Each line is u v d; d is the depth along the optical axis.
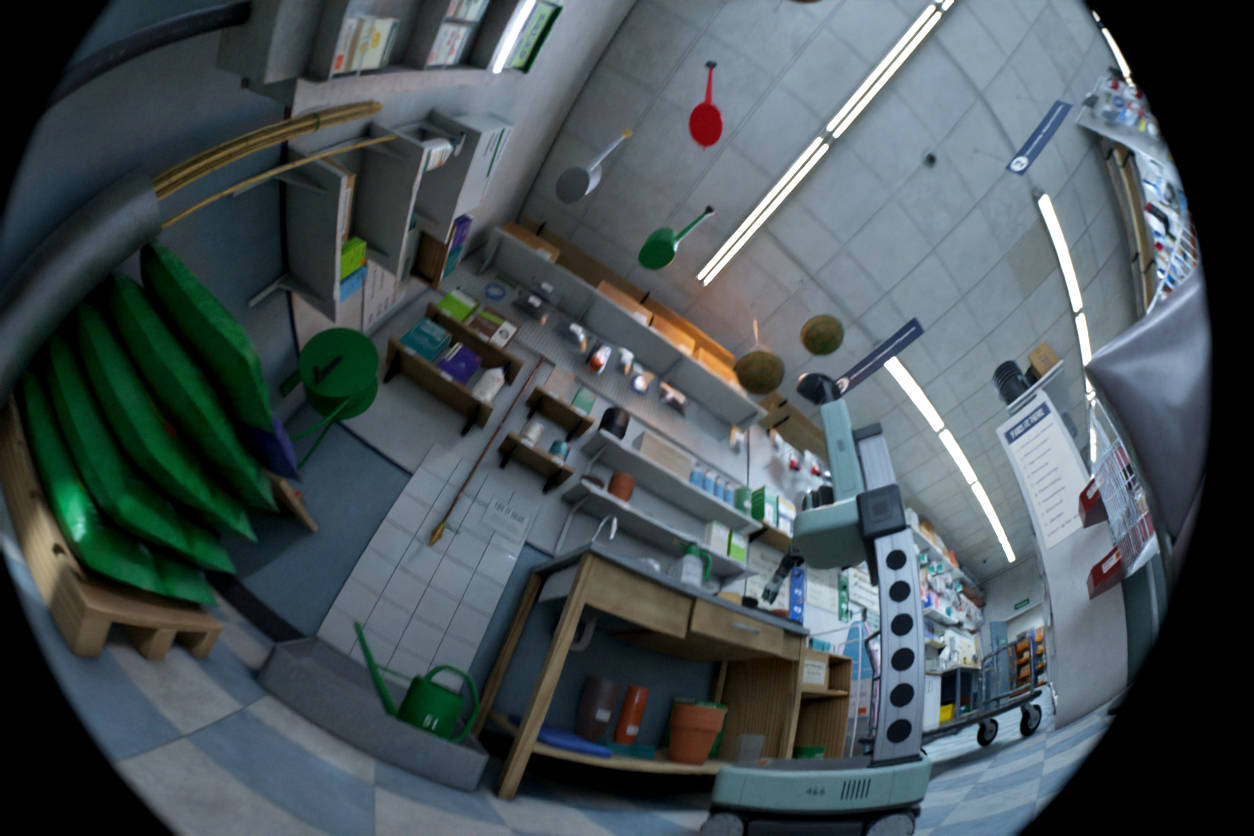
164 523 0.268
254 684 0.415
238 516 0.497
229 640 0.516
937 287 2.210
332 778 0.279
